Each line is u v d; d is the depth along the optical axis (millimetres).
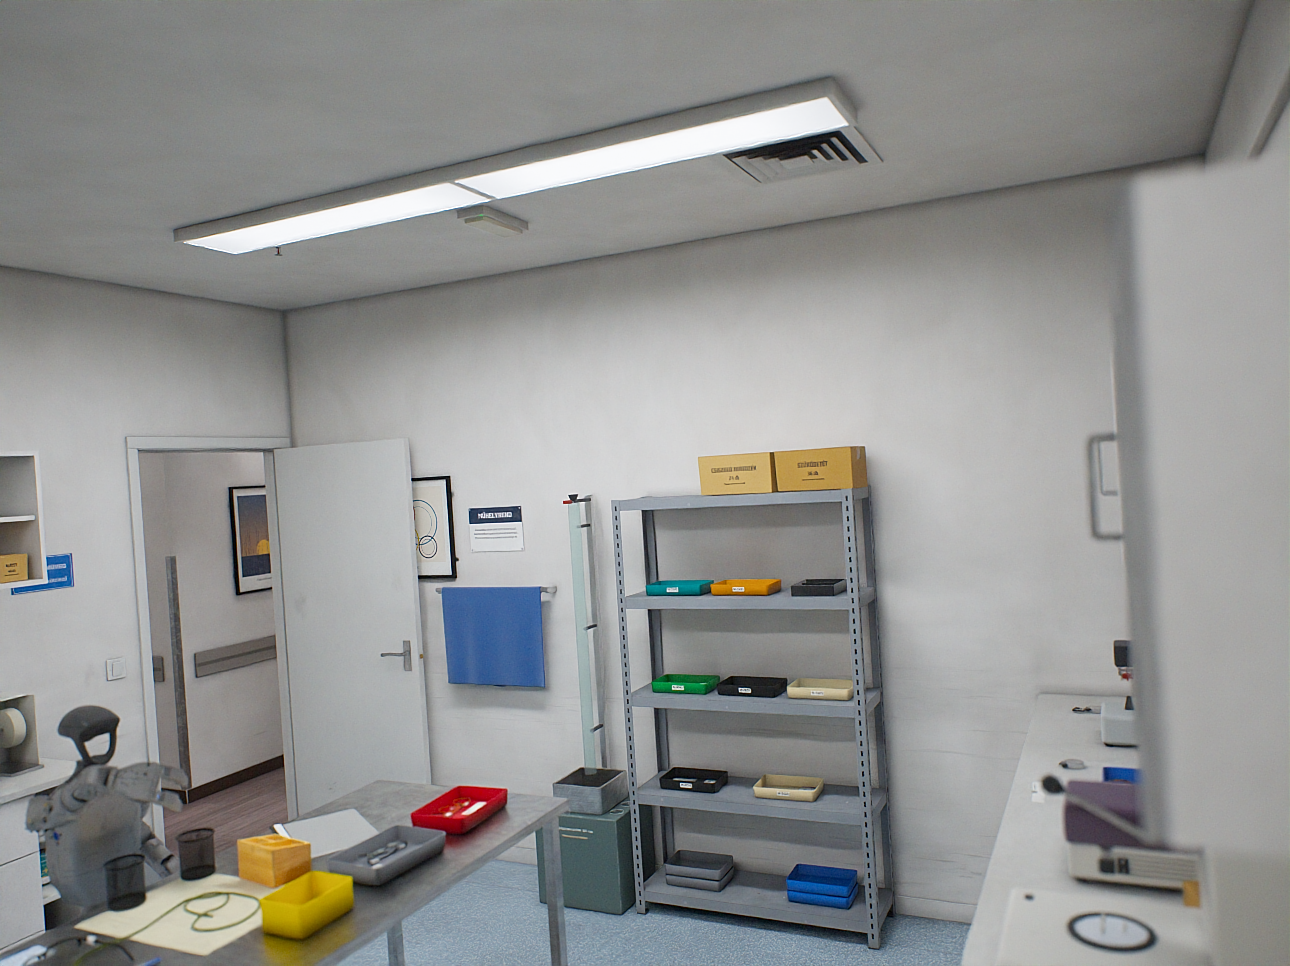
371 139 2754
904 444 3877
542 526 4605
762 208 3757
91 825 2431
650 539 4356
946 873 3873
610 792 4218
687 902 4000
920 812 3907
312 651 5072
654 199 3540
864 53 2379
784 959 3645
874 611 3943
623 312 4381
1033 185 3639
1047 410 3649
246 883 2369
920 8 2158
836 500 3671
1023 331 3674
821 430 4017
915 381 3849
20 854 3257
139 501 4397
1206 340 718
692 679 4211
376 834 2525
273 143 2737
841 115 2668
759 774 4192
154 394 4507
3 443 3882
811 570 4059
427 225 3700
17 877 3245
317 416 5169
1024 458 3690
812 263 4006
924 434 3843
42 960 2034
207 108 2464
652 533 4350
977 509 3769
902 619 3907
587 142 2811
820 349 4006
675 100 2605
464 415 4769
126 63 2184
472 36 2158
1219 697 723
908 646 3902
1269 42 2050
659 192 3455
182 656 5991
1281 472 701
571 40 2209
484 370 4709
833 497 3676
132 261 3967
